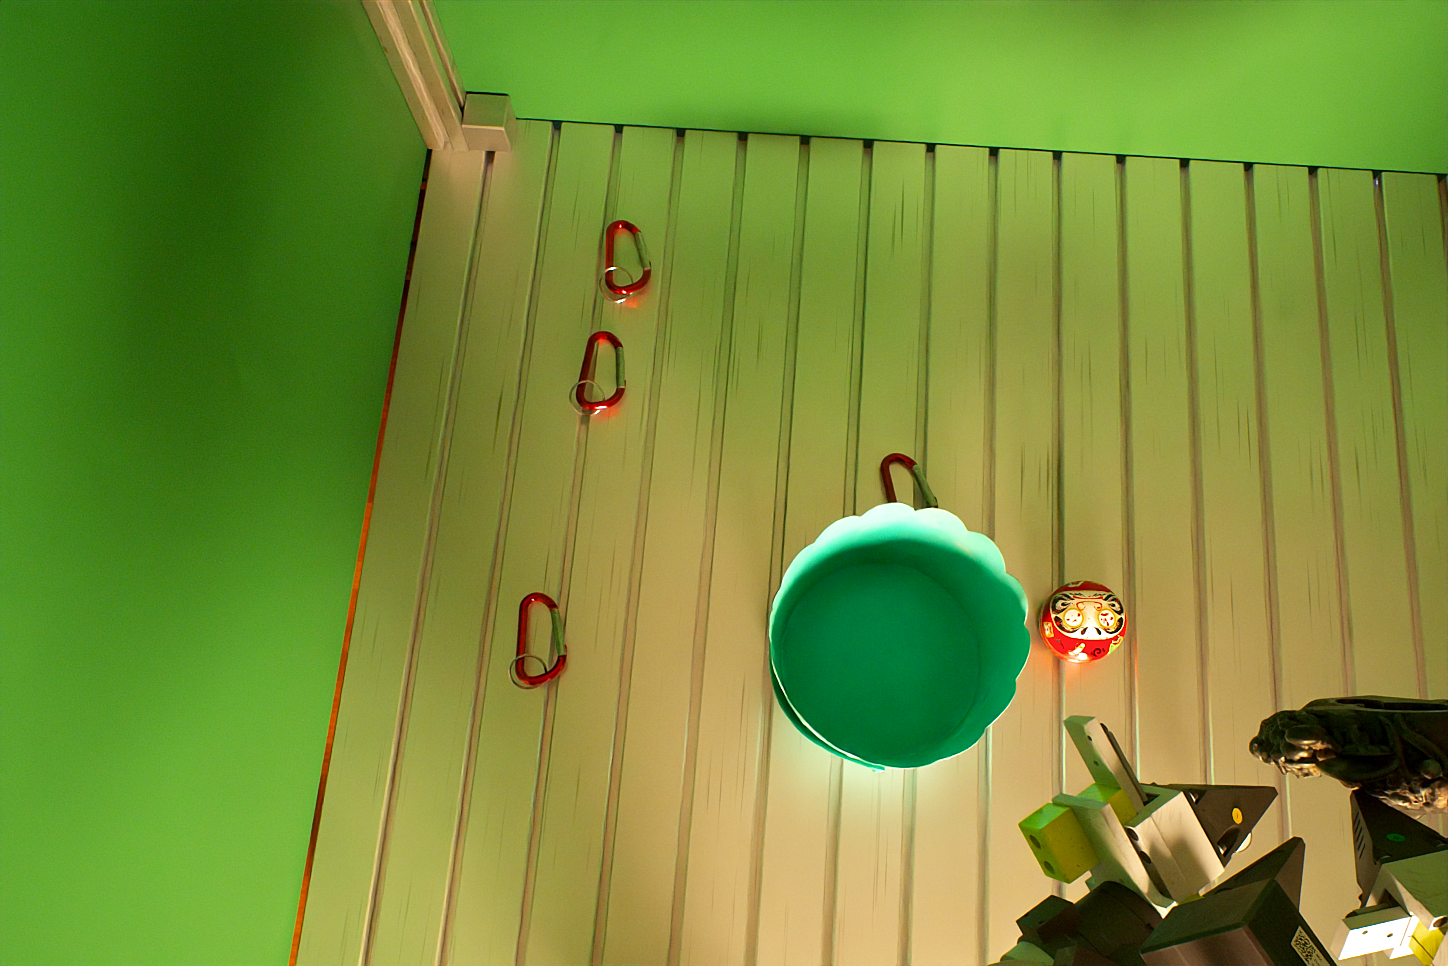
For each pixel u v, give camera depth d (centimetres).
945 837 84.7
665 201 99.4
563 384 94.8
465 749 86.8
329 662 86.3
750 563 90.5
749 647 88.7
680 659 88.5
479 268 97.7
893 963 82.3
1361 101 91.1
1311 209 100.0
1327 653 88.2
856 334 97.1
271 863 78.3
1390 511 91.2
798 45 89.7
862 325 97.0
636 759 86.4
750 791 85.7
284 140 72.2
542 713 87.5
